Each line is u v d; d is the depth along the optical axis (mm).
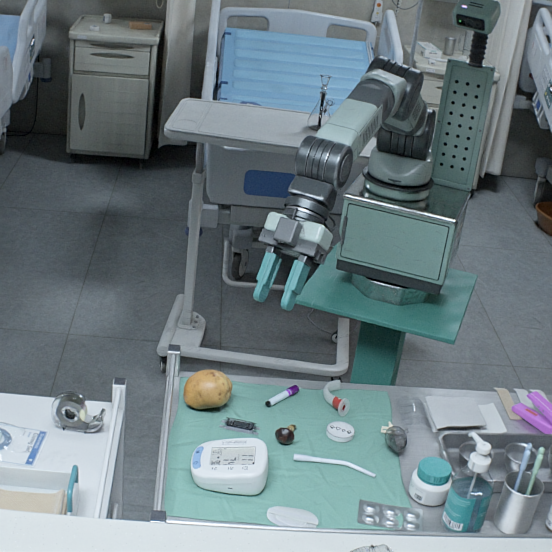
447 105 2061
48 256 4144
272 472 1521
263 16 5230
